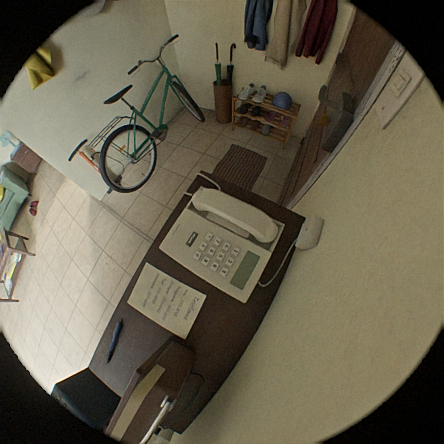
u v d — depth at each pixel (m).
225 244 0.288
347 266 0.127
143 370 0.139
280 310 0.227
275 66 1.010
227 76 1.226
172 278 0.305
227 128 1.663
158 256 0.325
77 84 0.667
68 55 0.476
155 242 0.336
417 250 0.055
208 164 1.479
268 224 0.273
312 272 0.196
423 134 0.061
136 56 0.912
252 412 0.099
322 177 0.338
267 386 0.118
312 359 0.096
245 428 0.083
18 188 1.282
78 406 0.161
